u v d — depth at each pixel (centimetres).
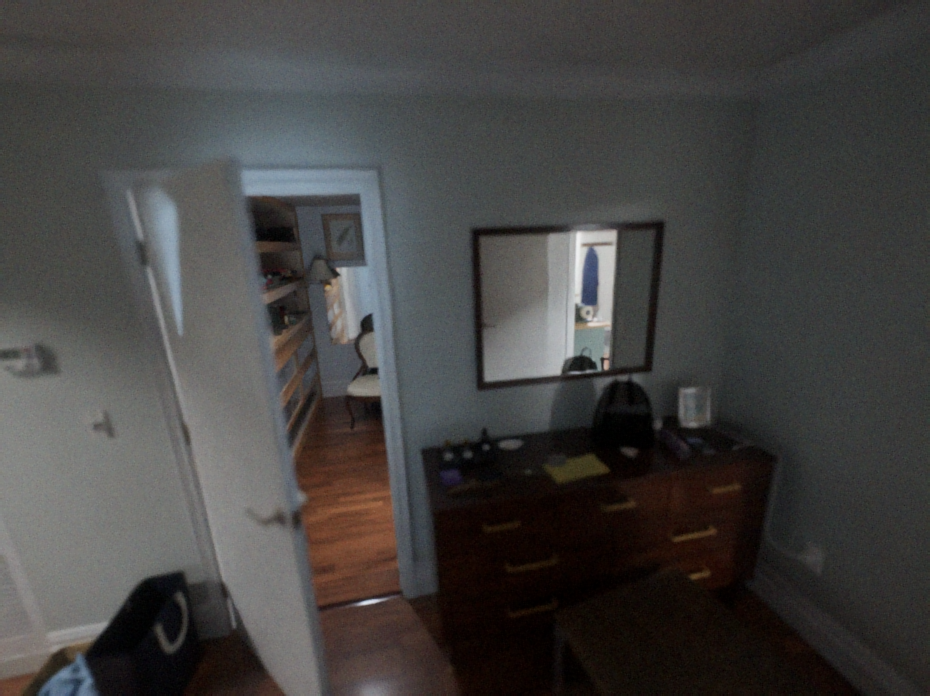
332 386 500.4
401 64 147.1
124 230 148.1
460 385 190.3
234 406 130.3
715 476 170.7
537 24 126.4
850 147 150.8
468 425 196.3
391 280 172.0
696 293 202.6
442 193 167.2
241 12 114.1
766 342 190.5
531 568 163.9
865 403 153.1
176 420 168.2
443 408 191.5
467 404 193.4
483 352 185.7
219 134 147.3
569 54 147.9
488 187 170.1
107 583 181.1
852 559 162.9
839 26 137.7
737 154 188.2
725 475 171.6
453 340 184.0
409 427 190.6
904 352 140.3
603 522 165.2
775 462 191.7
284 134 151.1
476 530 154.0
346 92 151.6
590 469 168.5
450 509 148.0
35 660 183.6
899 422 143.5
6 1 106.8
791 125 170.9
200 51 134.1
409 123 158.3
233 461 143.5
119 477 170.6
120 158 143.5
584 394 204.7
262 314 107.7
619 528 167.6
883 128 140.8
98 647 153.4
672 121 178.4
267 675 177.8
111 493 171.6
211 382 138.9
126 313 155.9
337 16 117.6
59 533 171.7
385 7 114.1
